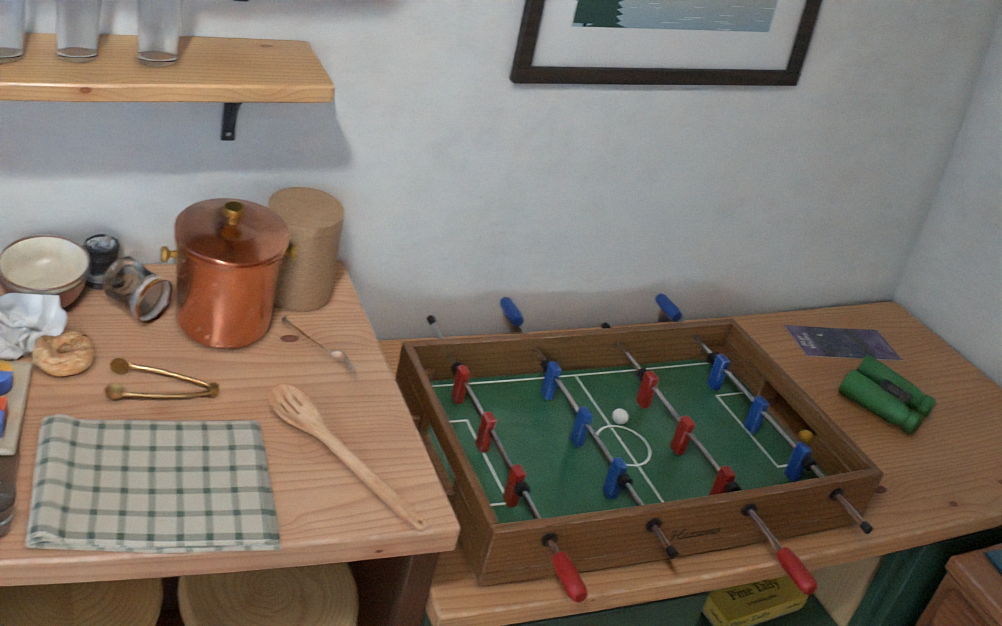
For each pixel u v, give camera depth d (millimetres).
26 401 1247
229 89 1287
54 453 1140
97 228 1552
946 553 1394
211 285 1345
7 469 1124
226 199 1483
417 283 1708
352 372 1368
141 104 1487
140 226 1564
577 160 1675
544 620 1236
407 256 1682
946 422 1571
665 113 1674
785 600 1513
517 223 1701
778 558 1175
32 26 1411
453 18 1529
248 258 1331
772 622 1515
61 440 1165
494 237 1702
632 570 1251
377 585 1345
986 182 1762
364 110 1560
